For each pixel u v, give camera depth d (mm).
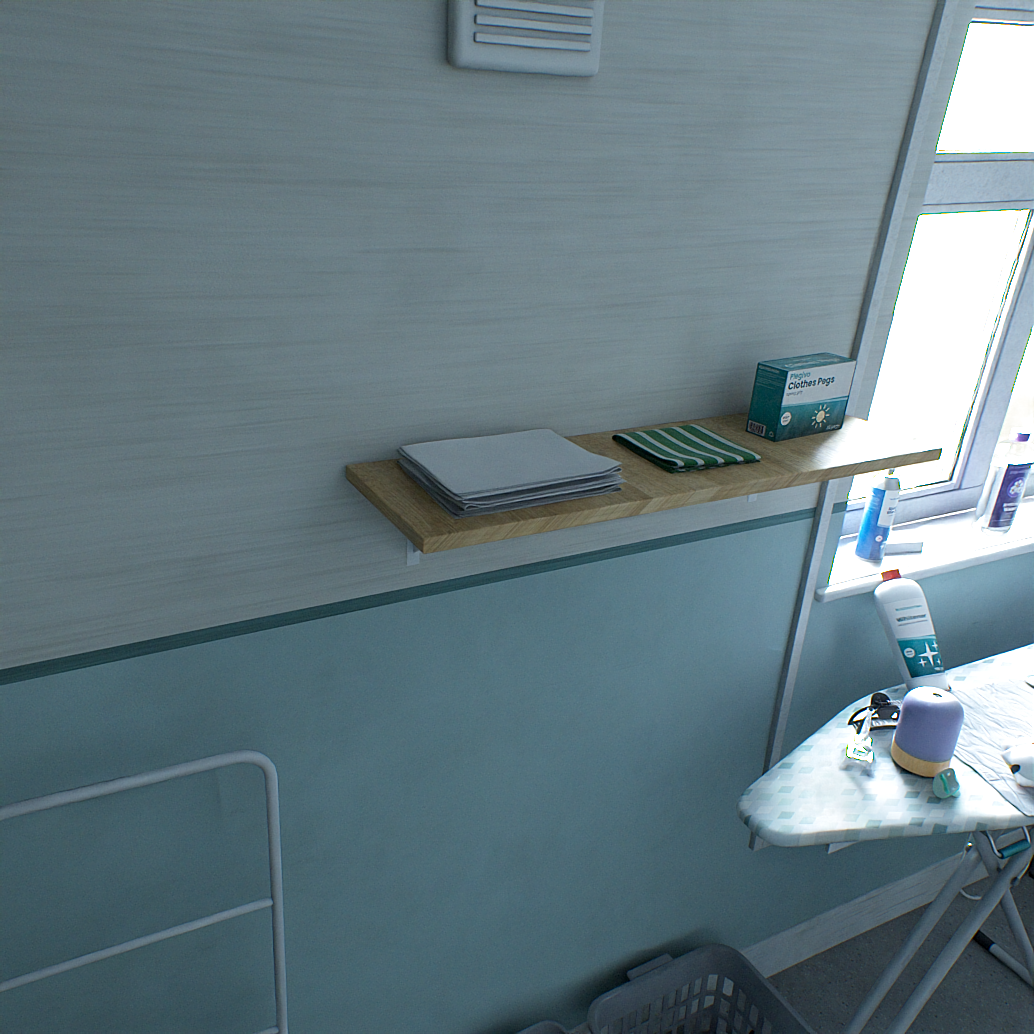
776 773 1588
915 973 2354
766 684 1881
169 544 1164
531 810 1690
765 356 1524
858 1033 2007
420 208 1149
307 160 1067
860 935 2445
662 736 1789
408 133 1109
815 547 1757
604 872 1866
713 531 1631
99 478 1094
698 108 1283
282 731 1357
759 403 1416
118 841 1300
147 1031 1458
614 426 1430
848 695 2034
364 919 1591
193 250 1046
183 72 980
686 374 1458
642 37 1205
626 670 1666
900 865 2444
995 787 1591
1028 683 1895
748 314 1471
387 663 1400
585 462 1200
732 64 1283
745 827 2045
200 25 972
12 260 973
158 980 1429
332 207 1099
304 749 1389
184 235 1036
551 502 1140
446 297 1211
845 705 2044
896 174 1495
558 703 1615
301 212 1085
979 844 1883
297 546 1249
